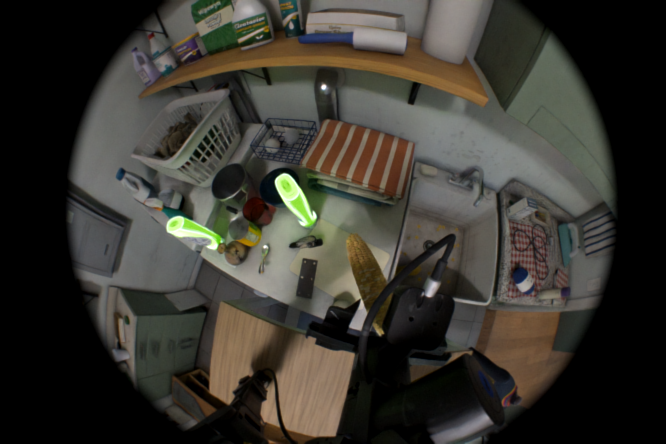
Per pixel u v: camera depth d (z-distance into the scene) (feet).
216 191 1.778
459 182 2.528
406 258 3.182
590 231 1.178
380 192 1.669
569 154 0.560
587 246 1.194
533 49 0.308
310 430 0.934
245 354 1.332
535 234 2.041
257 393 0.832
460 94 0.812
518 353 3.076
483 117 1.616
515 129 1.476
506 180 2.256
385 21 0.794
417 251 3.222
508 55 0.542
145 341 1.688
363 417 0.201
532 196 2.102
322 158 1.787
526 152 1.625
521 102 0.577
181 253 3.994
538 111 0.541
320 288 1.722
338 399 1.145
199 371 3.146
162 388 1.543
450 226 3.382
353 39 0.814
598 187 0.459
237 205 1.872
